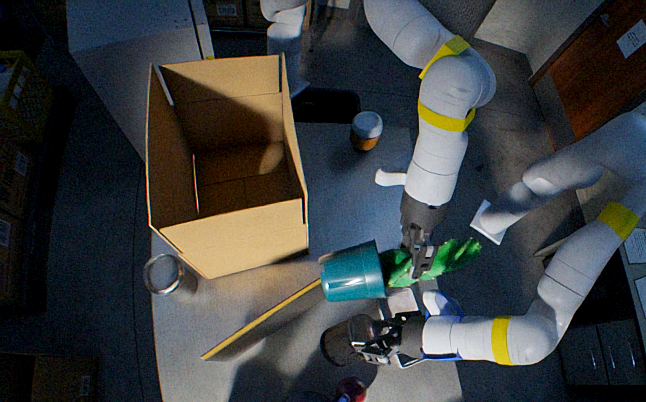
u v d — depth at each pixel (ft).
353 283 1.663
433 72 1.029
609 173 7.556
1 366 1.814
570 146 1.808
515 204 2.885
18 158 2.099
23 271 2.231
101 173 3.265
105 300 3.123
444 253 1.992
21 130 2.122
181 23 2.140
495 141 7.912
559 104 8.500
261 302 2.178
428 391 2.731
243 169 2.242
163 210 1.273
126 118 2.514
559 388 7.168
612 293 6.353
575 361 6.813
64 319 2.715
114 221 3.341
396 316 2.016
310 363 2.282
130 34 1.834
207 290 1.967
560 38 7.913
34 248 2.401
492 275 6.919
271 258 2.165
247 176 2.254
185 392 1.731
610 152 1.276
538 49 8.718
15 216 2.138
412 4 0.989
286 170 2.451
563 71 8.120
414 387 2.676
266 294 2.211
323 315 2.419
